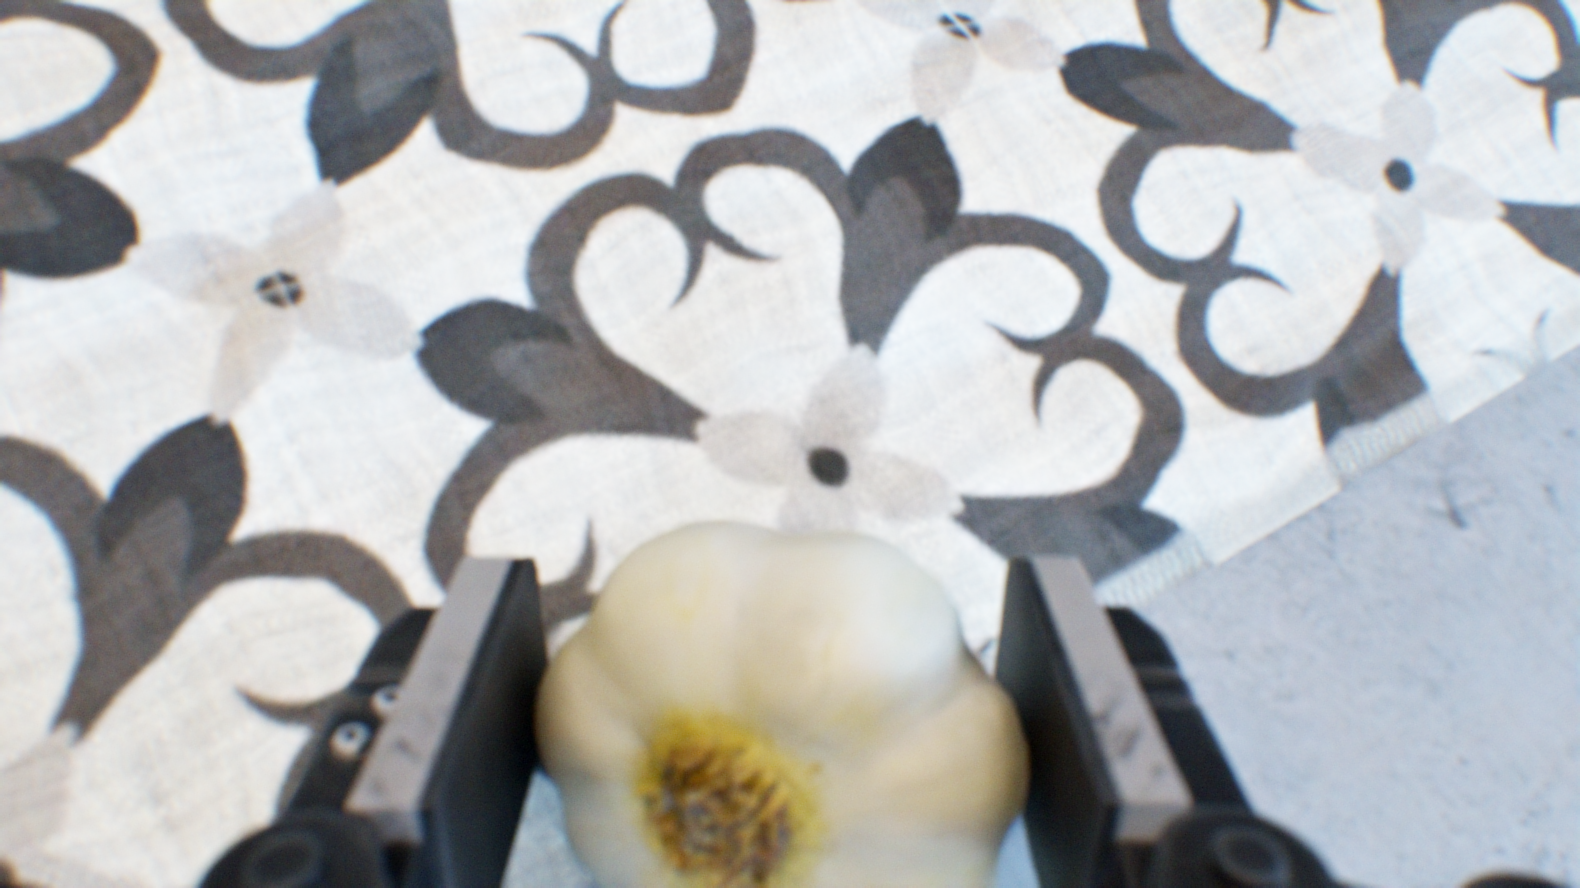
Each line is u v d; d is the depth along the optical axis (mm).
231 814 122
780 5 163
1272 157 169
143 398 133
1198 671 144
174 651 126
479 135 150
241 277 139
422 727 89
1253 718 143
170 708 124
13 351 132
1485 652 151
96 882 118
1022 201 160
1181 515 149
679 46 159
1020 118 164
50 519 128
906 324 151
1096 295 157
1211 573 148
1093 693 94
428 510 134
